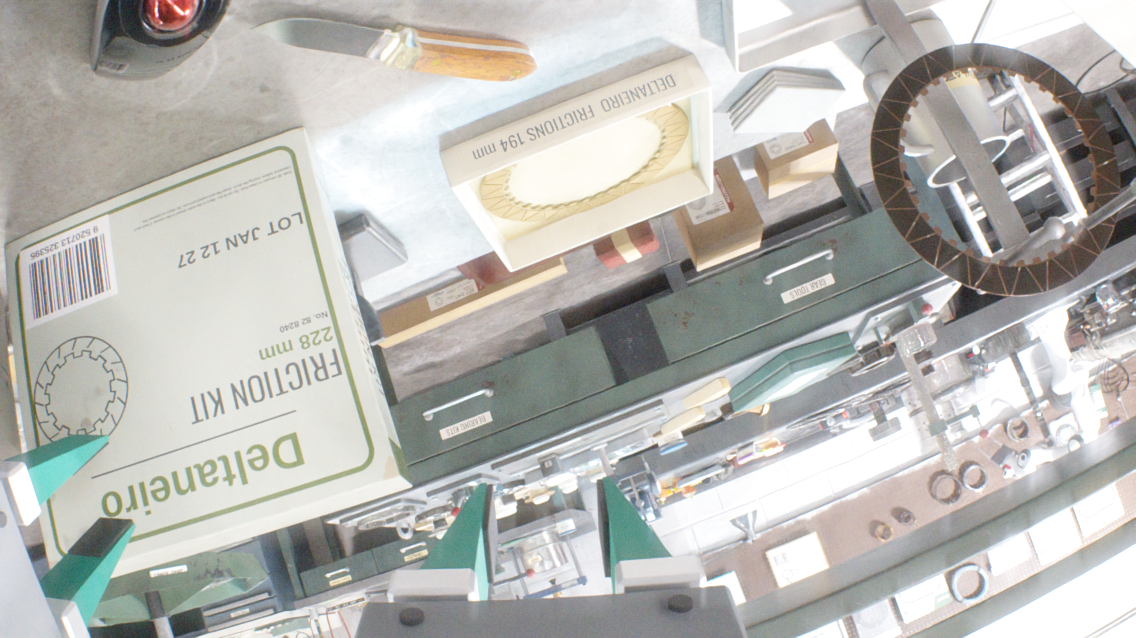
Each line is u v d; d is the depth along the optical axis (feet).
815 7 2.127
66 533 1.556
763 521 15.466
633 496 12.676
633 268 12.952
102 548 1.079
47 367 1.671
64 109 1.473
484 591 0.820
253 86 1.678
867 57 2.486
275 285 1.747
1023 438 14.764
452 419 6.765
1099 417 14.538
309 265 1.763
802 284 6.553
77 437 1.104
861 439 15.516
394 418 6.850
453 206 2.521
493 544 0.891
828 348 6.717
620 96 2.175
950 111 2.033
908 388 13.852
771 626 1.779
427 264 2.833
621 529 0.818
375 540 16.625
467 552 0.783
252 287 1.744
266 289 1.744
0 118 1.399
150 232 1.780
